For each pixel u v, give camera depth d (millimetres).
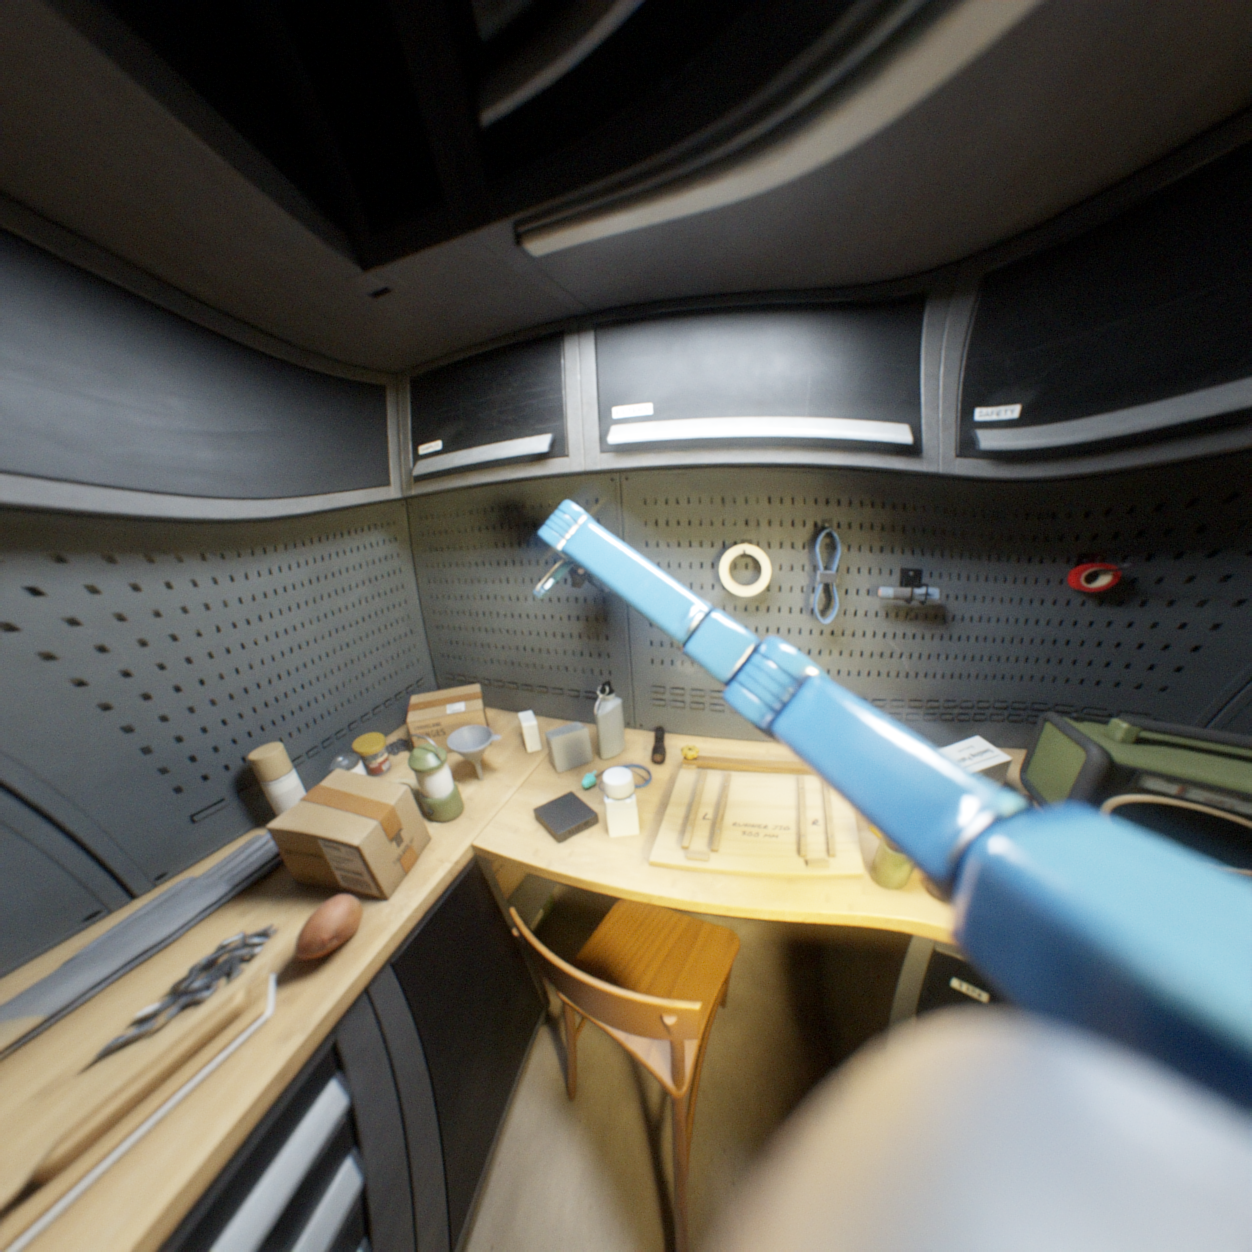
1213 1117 103
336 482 764
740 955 1275
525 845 779
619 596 646
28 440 466
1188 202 484
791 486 890
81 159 427
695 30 323
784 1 307
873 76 307
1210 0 378
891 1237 80
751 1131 902
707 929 1012
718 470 926
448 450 889
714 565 997
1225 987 159
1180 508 677
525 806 898
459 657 1319
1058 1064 101
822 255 491
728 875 689
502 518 1120
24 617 562
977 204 449
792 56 310
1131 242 493
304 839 581
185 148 387
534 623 1191
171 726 649
